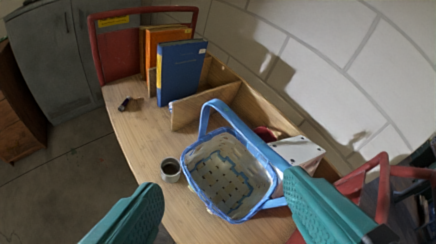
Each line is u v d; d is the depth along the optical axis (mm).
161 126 456
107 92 483
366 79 328
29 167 585
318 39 402
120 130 408
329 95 444
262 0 481
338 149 471
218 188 375
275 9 463
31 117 603
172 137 442
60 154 758
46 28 443
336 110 440
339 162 477
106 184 772
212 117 532
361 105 365
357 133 398
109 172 826
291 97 562
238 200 362
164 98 482
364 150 387
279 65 551
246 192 379
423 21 114
